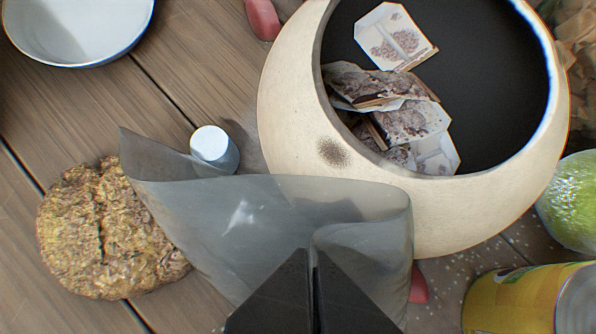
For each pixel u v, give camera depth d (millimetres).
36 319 271
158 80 329
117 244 249
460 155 301
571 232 267
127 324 273
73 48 329
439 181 177
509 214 196
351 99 263
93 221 247
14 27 316
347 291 137
